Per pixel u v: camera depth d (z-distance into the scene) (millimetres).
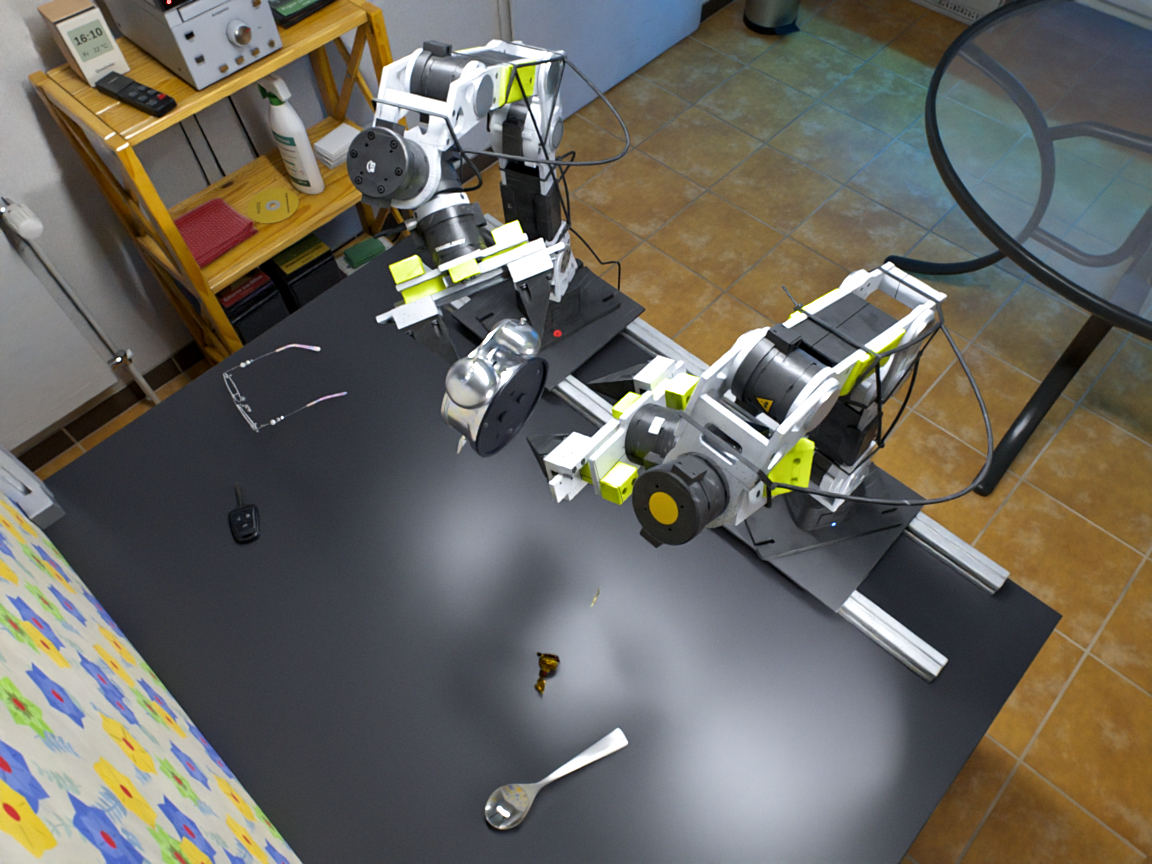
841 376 662
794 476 697
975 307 2439
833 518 1132
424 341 849
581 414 1311
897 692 1070
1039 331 2387
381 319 848
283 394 1337
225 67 1559
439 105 778
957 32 3196
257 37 1576
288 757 1033
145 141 1882
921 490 2108
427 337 848
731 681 1080
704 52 3144
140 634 1122
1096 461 2150
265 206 1949
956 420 2223
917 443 2184
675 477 615
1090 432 2198
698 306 2452
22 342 1836
